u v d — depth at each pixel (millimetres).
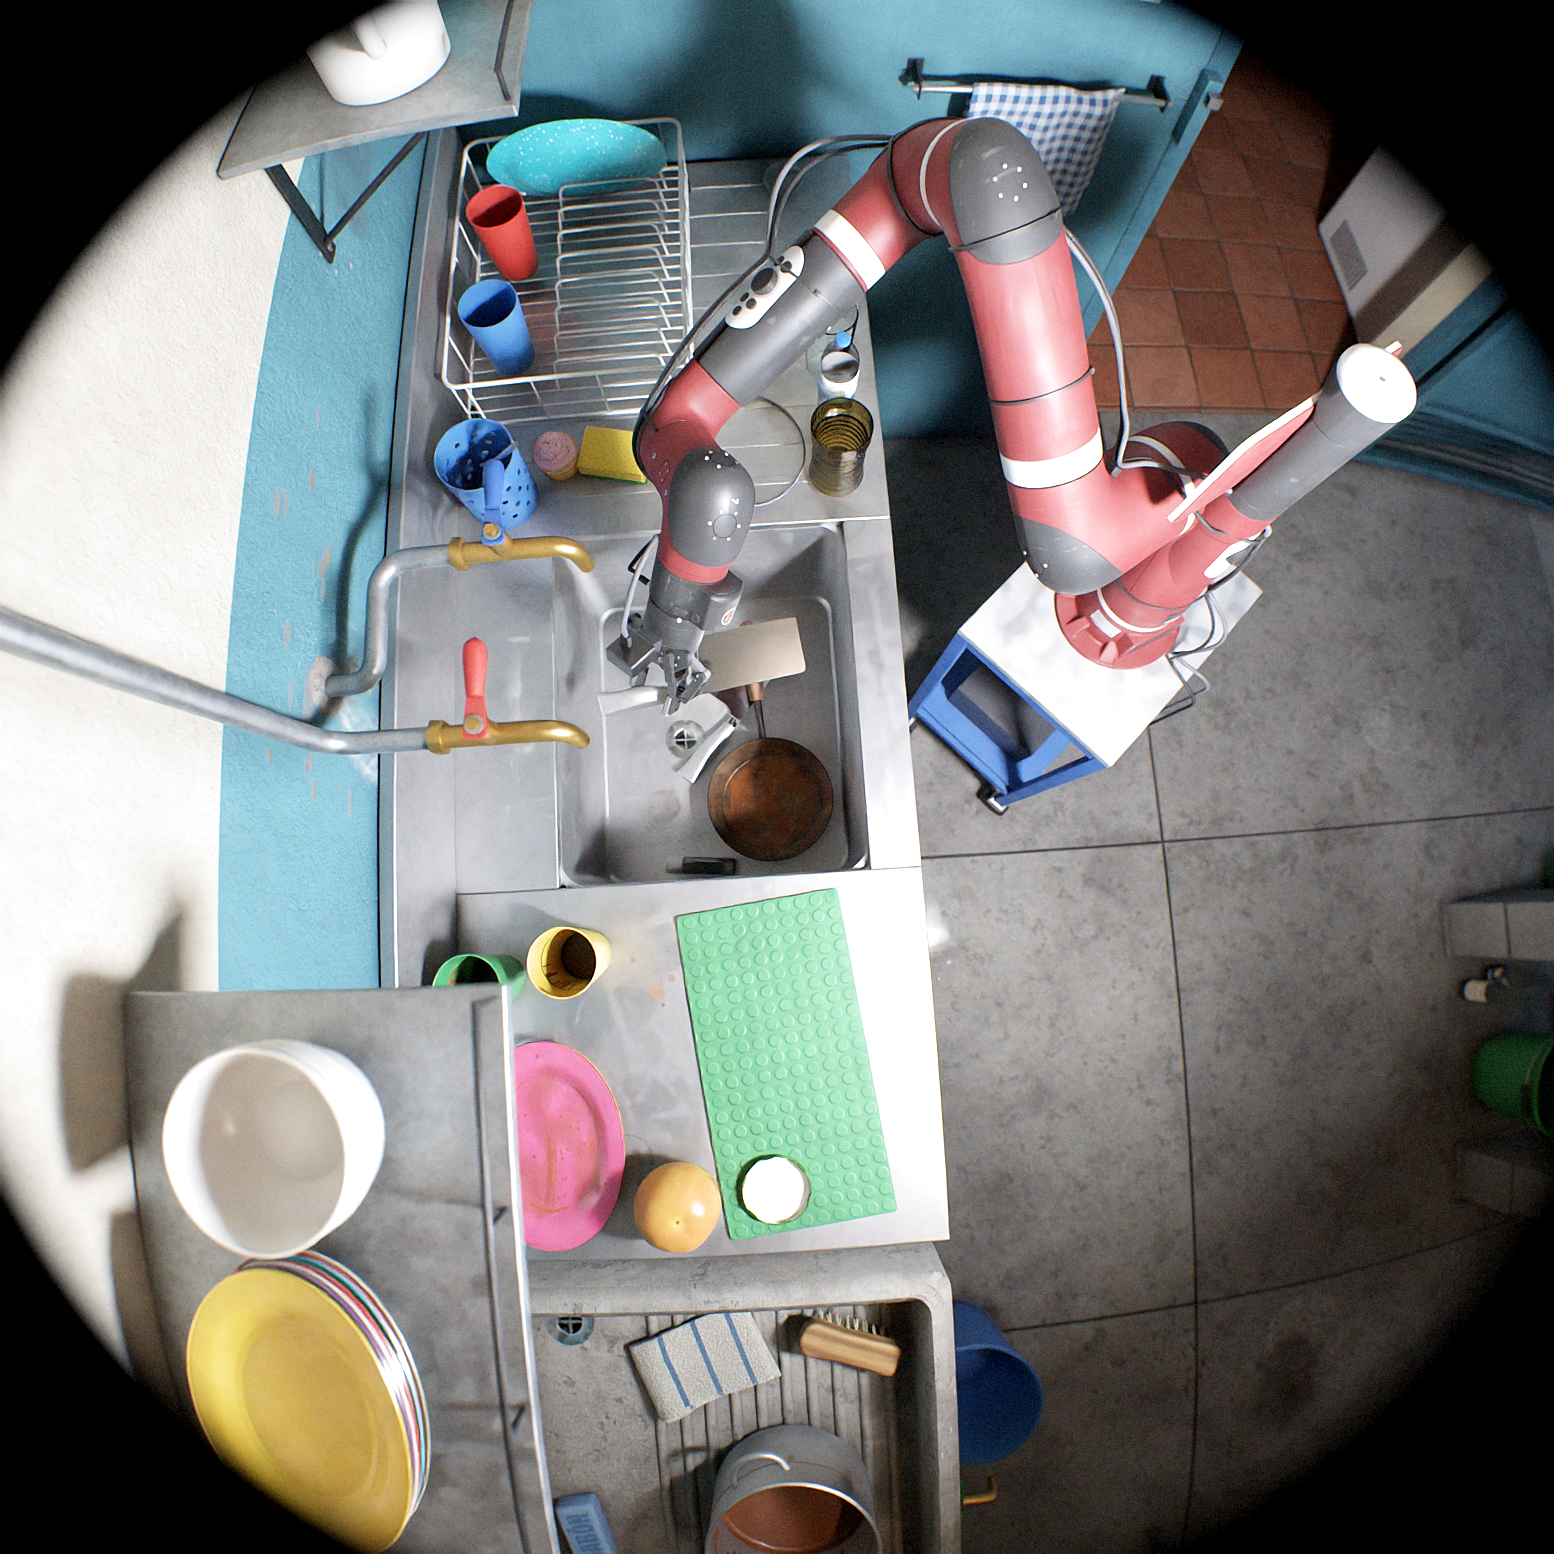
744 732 1262
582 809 1104
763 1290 904
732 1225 907
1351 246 1957
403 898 826
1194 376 2046
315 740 647
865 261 756
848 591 1027
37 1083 374
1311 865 1854
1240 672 1922
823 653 1281
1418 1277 1701
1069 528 821
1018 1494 1642
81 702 437
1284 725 1903
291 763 671
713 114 1056
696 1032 939
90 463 438
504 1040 450
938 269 1411
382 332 859
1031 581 1219
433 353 957
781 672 1030
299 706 688
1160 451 841
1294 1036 1795
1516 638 1939
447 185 988
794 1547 942
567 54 929
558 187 1026
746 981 948
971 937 1833
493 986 455
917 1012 946
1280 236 2122
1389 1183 1740
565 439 1000
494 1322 397
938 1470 866
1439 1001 1803
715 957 952
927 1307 900
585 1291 907
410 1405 389
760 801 1244
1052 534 832
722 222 1105
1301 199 2148
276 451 655
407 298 912
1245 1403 1666
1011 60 970
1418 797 1877
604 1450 972
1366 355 612
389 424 881
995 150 588
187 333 525
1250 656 1928
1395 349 670
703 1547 949
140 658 491
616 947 958
